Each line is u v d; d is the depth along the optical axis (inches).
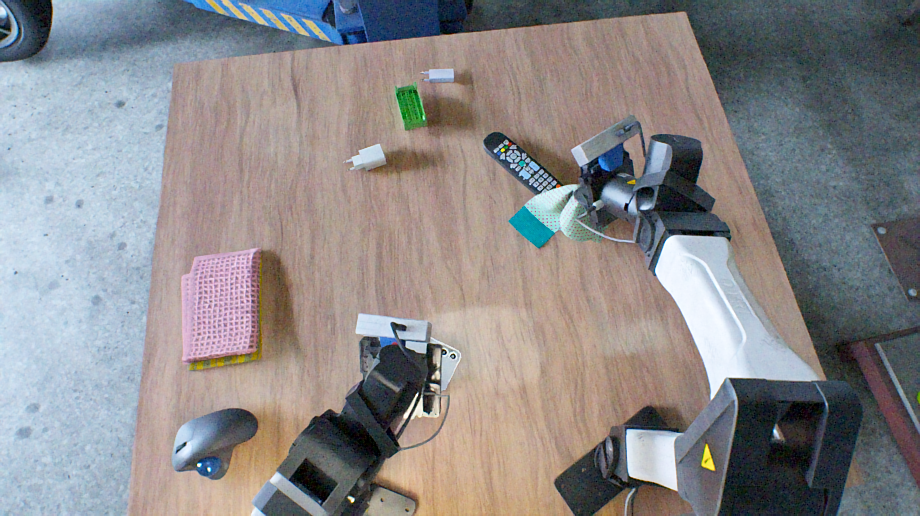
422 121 35.64
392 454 18.41
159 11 82.26
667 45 39.63
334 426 18.40
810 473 13.28
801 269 65.78
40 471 56.73
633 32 40.11
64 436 58.12
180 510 27.53
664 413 29.44
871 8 82.69
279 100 37.65
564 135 36.51
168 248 33.25
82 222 68.21
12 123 74.18
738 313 15.53
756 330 14.95
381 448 18.34
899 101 75.75
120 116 74.60
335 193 34.76
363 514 23.07
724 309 15.78
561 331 31.23
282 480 16.50
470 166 35.55
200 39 80.05
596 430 29.10
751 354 14.17
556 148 36.11
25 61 78.48
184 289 31.58
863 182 70.58
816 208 69.06
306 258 33.00
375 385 18.22
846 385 13.19
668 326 31.35
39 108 75.16
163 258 32.99
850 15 82.10
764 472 13.19
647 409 29.13
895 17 81.97
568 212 30.76
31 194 69.79
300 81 38.30
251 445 28.78
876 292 64.62
